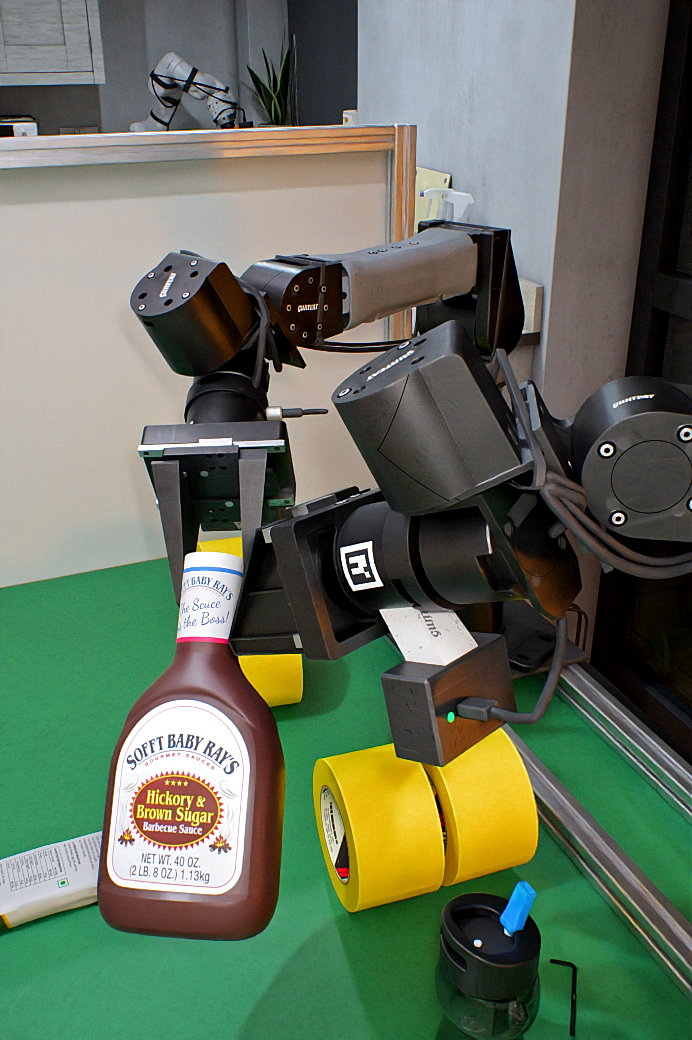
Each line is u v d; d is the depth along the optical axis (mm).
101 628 1251
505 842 822
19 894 830
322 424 1433
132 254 1236
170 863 602
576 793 976
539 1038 738
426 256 863
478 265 915
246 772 613
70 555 1365
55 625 1258
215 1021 751
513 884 872
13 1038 739
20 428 1269
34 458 1292
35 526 1329
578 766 1012
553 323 2228
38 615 1280
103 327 1258
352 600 516
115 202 1204
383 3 2710
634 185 2162
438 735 489
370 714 1091
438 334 448
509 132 2240
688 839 919
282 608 552
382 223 1345
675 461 428
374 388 425
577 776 998
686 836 923
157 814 612
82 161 1144
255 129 1223
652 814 949
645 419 421
